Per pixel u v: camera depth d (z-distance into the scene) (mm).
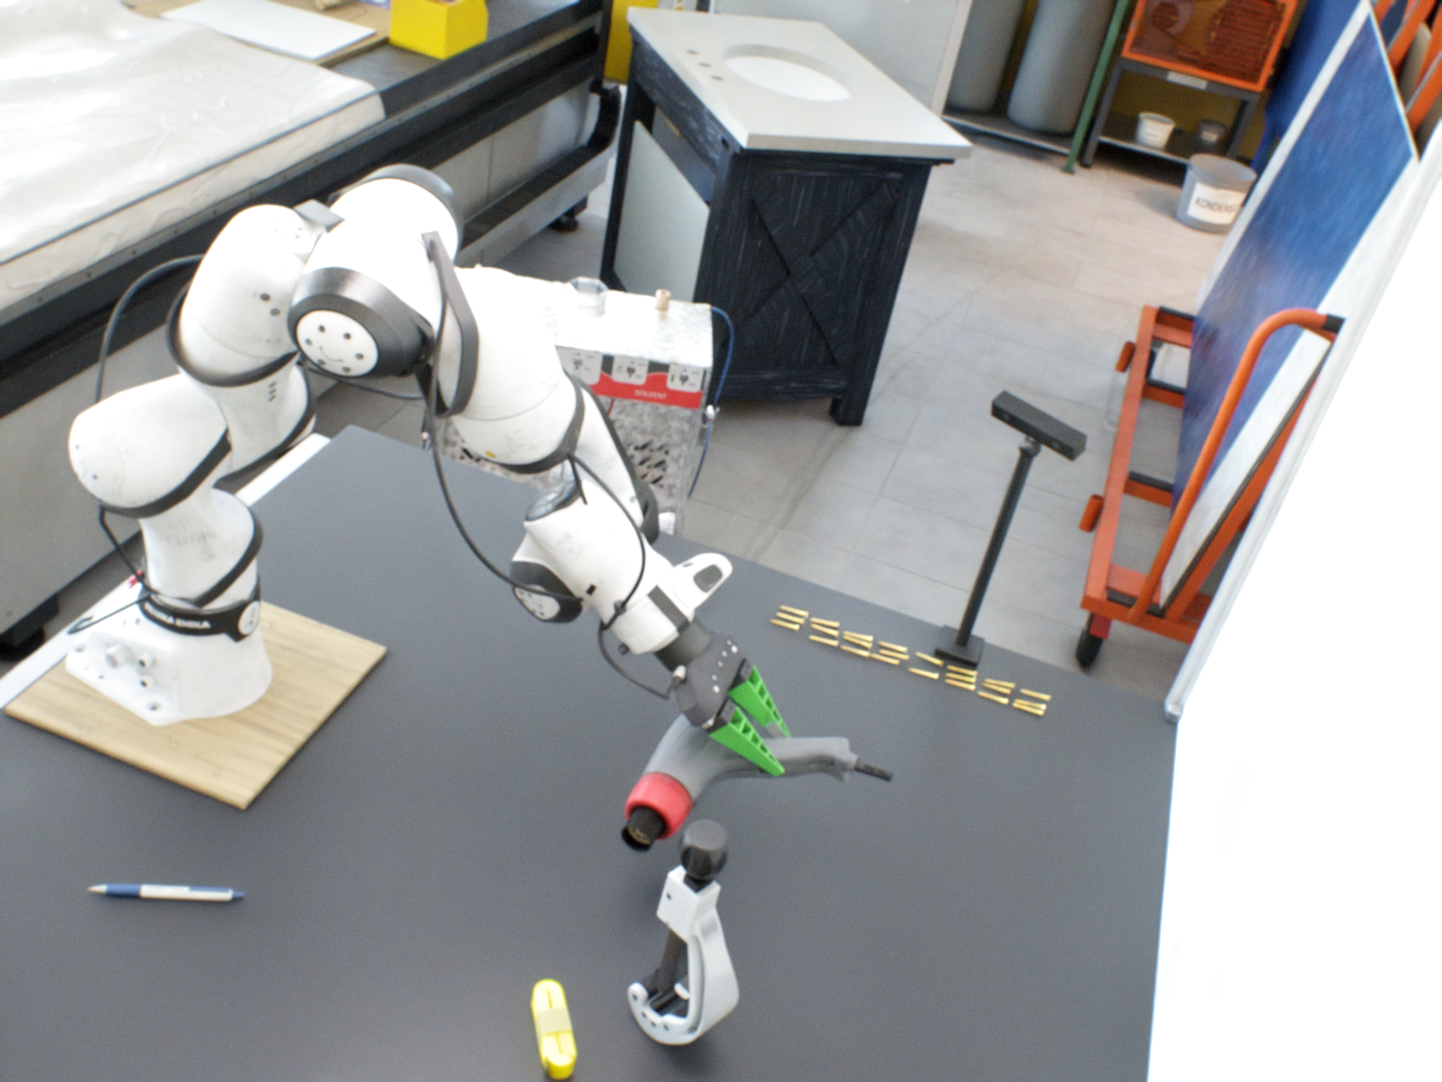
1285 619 1480
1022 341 4741
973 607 1875
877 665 1867
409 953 1372
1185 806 1656
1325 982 997
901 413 4171
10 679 1586
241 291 1222
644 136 4065
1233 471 2989
